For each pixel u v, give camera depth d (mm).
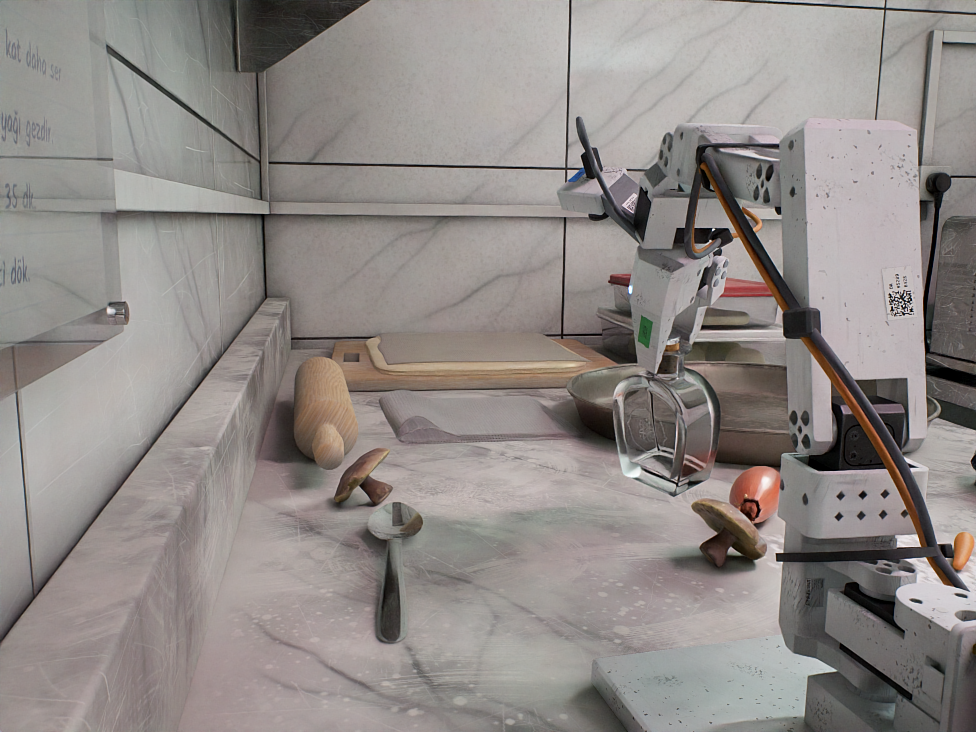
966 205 1722
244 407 711
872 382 1071
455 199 1546
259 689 430
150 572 347
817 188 369
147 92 564
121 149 490
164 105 622
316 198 1504
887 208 374
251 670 448
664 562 594
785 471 387
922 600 330
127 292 498
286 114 1473
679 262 546
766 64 1602
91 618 305
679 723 379
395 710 413
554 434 921
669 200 536
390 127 1506
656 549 618
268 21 1118
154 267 575
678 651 442
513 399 1089
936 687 306
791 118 1628
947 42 1648
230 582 555
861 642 351
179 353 663
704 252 532
